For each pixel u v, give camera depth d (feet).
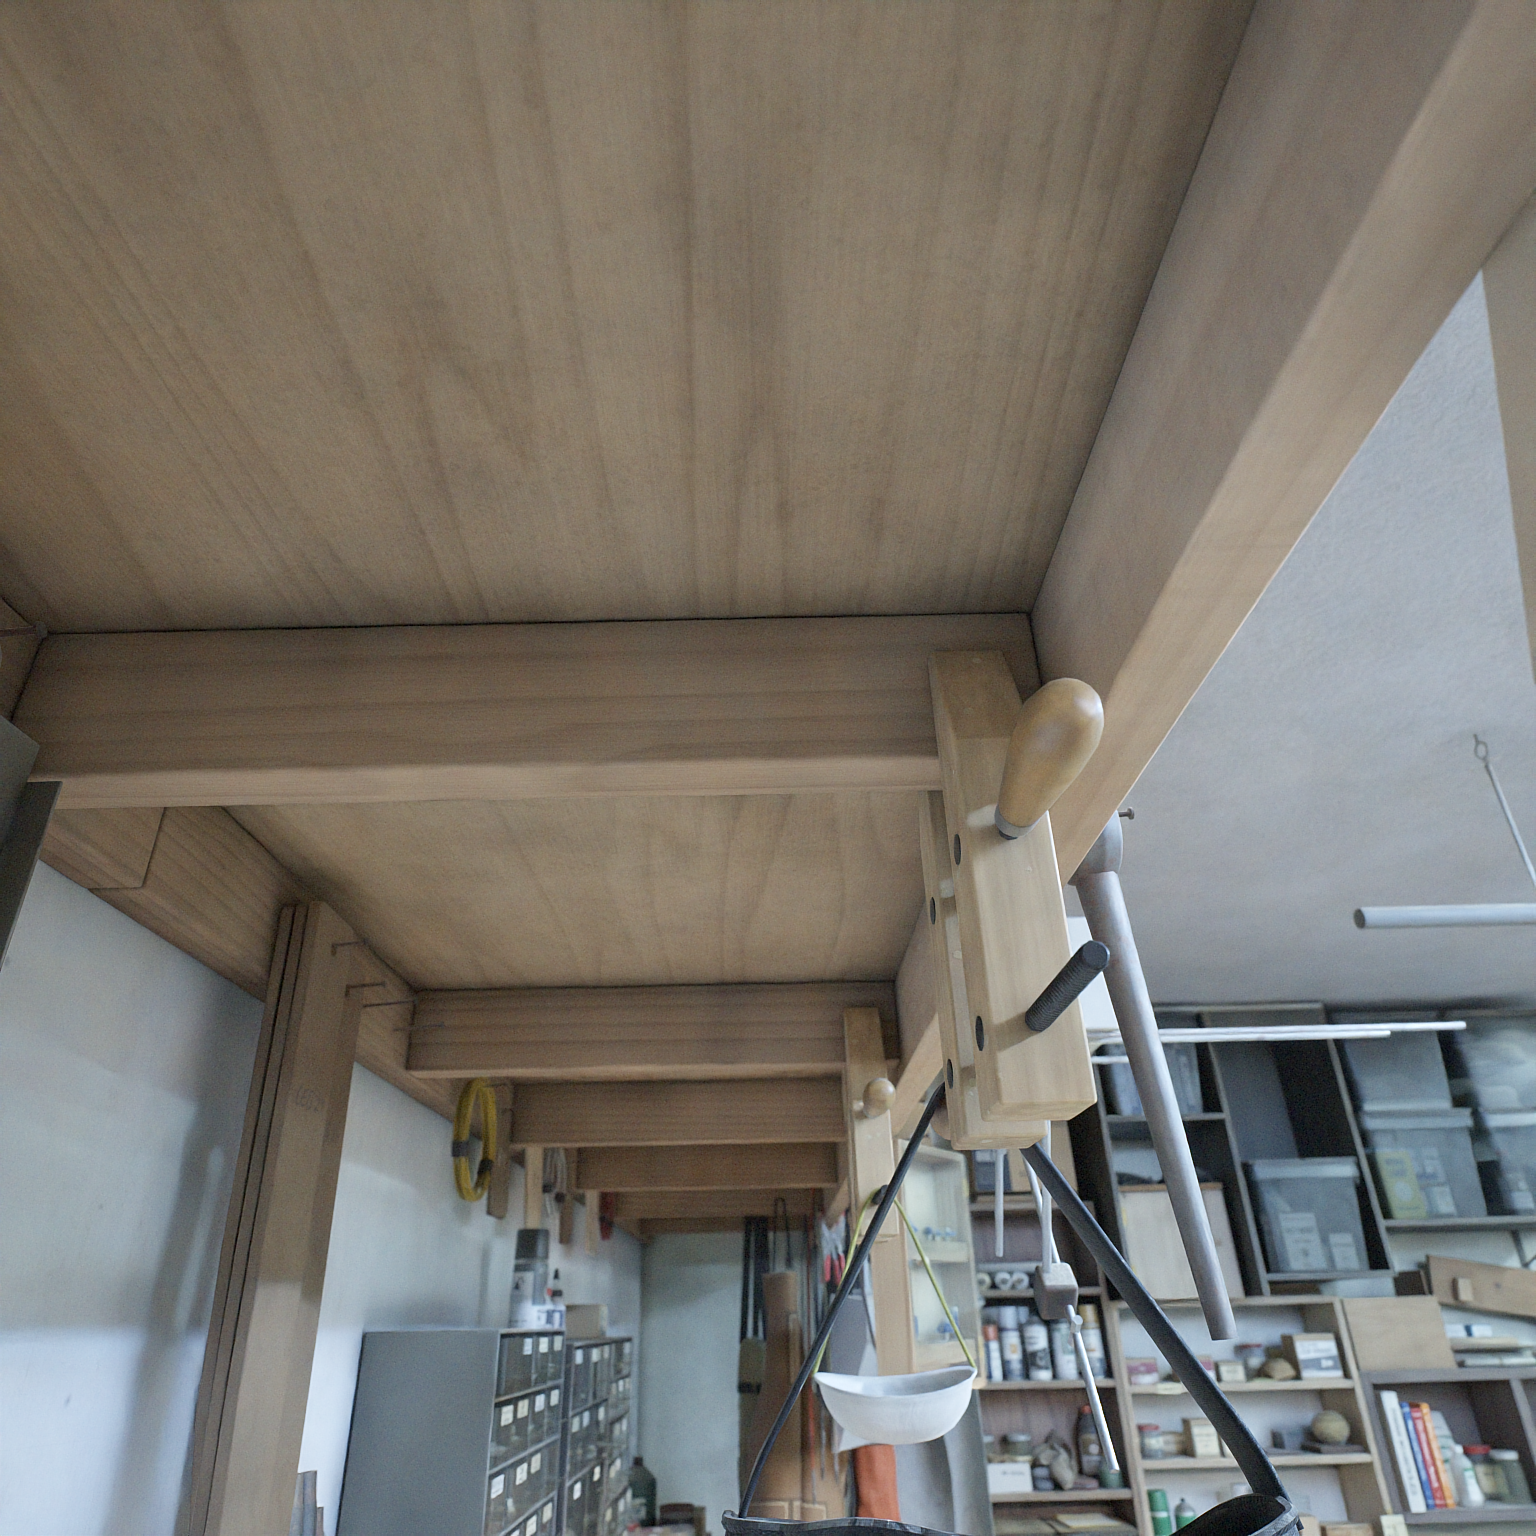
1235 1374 10.171
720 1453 10.526
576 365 1.326
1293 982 10.730
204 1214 2.519
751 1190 8.620
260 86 1.019
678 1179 6.825
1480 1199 11.150
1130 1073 11.113
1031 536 1.633
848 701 1.715
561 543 1.627
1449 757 6.407
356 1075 3.492
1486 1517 9.522
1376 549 4.639
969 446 1.462
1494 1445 10.283
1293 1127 11.924
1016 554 1.671
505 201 1.130
